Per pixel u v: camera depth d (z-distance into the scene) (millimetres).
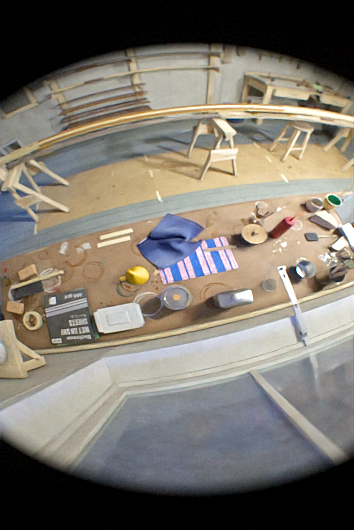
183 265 854
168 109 1053
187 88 1959
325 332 512
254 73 1674
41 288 809
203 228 895
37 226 1913
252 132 2333
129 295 824
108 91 1643
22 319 787
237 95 2195
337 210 942
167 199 1973
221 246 874
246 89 2031
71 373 343
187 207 1945
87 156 2205
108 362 496
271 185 2035
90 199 1990
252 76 1629
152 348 533
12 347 316
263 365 454
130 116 1039
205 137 2274
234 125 2381
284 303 760
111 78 1490
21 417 158
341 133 1837
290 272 846
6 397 184
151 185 2026
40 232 1892
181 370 493
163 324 793
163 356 503
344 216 933
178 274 844
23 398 189
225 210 931
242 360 492
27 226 1918
